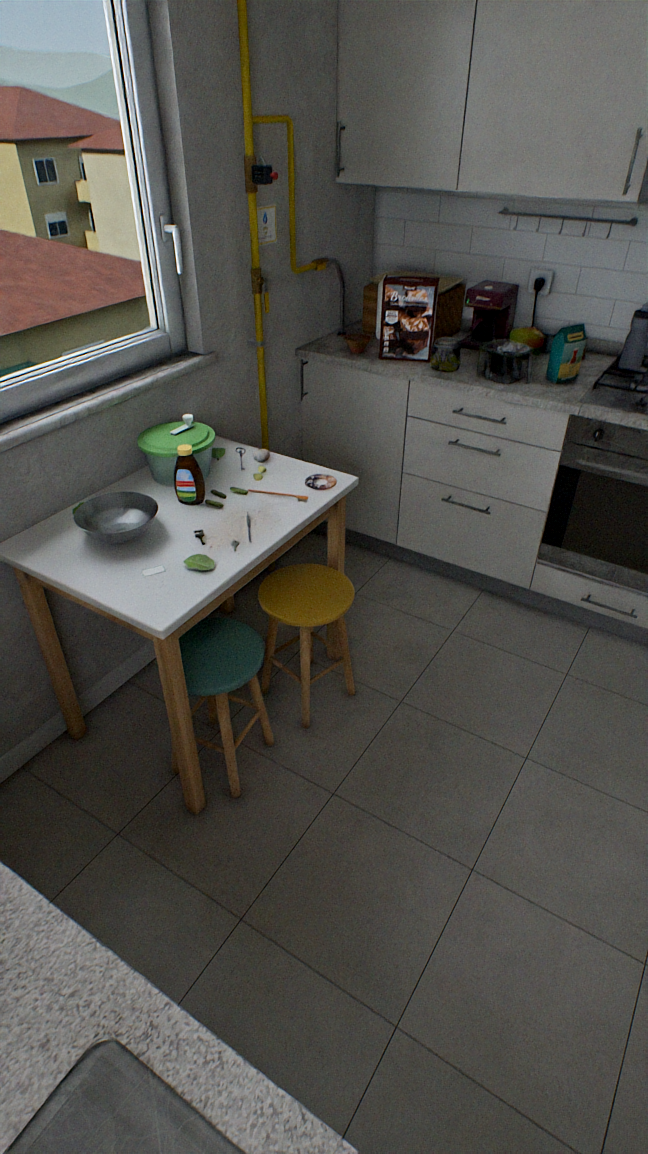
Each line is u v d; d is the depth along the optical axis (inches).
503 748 84.52
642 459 84.50
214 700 84.34
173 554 67.70
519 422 91.06
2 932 31.33
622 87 75.31
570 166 81.76
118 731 86.70
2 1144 25.00
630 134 77.02
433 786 79.85
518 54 79.01
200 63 71.91
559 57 77.05
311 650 94.79
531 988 61.77
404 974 62.75
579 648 99.86
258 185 85.46
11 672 76.85
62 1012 28.60
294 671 95.79
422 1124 53.59
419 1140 52.77
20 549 68.41
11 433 66.25
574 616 104.49
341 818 76.30
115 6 65.00
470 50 81.43
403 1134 53.07
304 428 112.28
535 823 75.80
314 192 95.59
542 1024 59.38
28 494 71.01
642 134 76.43
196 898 68.67
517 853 72.79
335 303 109.56
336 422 108.00
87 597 62.24
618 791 79.31
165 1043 27.67
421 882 70.09
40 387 70.17
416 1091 55.37
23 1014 28.53
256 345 92.92
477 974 62.75
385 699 91.36
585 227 93.65
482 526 102.69
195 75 71.87
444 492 103.38
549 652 99.13
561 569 99.56
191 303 83.79
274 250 92.24
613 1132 53.19
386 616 105.95
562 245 97.83
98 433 76.38
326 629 103.35
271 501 76.58
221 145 78.10
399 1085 55.70
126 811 77.01
